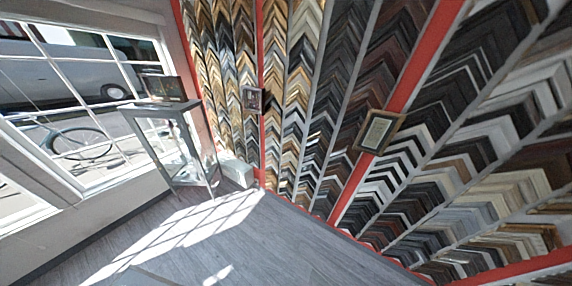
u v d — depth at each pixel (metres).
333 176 1.279
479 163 0.704
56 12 0.915
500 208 0.738
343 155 1.124
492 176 0.700
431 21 0.602
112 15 1.118
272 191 2.027
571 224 0.642
